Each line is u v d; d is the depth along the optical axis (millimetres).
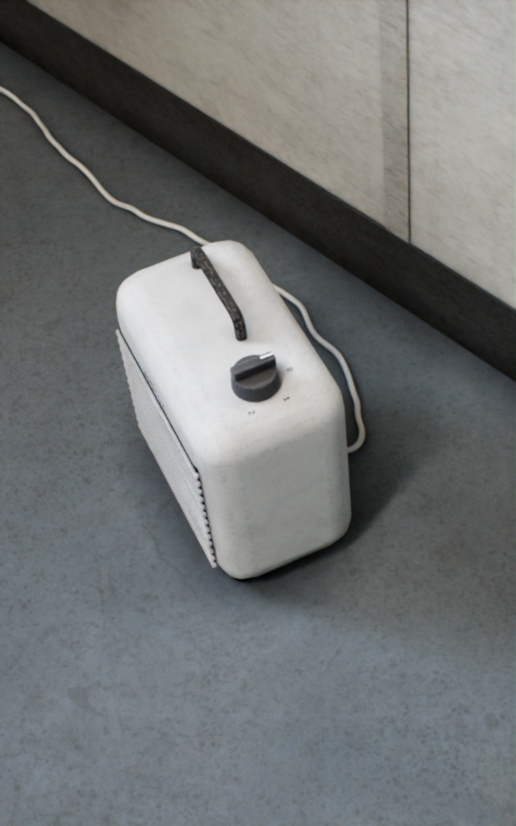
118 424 1488
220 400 1208
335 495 1296
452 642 1311
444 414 1459
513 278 1377
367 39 1319
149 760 1270
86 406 1505
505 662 1295
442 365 1496
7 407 1514
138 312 1280
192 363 1234
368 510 1401
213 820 1234
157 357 1252
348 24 1326
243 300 1270
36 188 1700
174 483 1365
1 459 1475
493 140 1276
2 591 1384
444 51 1252
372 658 1309
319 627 1332
